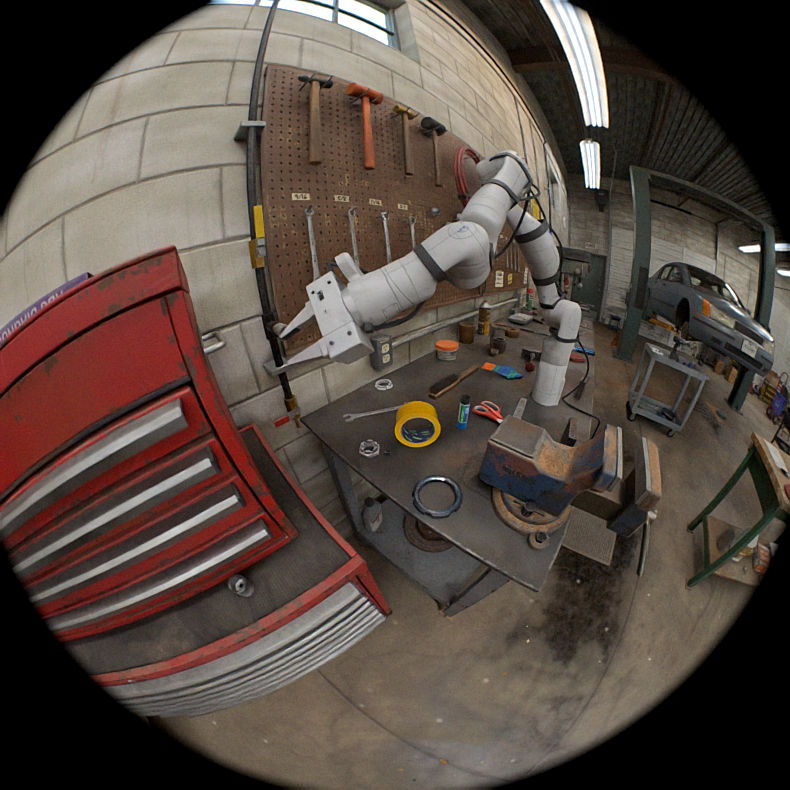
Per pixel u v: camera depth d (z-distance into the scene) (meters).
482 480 0.446
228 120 0.227
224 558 0.184
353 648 0.582
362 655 0.551
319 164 0.432
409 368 0.931
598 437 0.280
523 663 0.396
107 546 0.083
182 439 0.156
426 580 0.744
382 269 0.295
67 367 0.062
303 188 0.440
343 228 0.567
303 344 0.613
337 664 0.499
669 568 0.395
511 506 0.348
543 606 0.629
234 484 0.201
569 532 0.945
